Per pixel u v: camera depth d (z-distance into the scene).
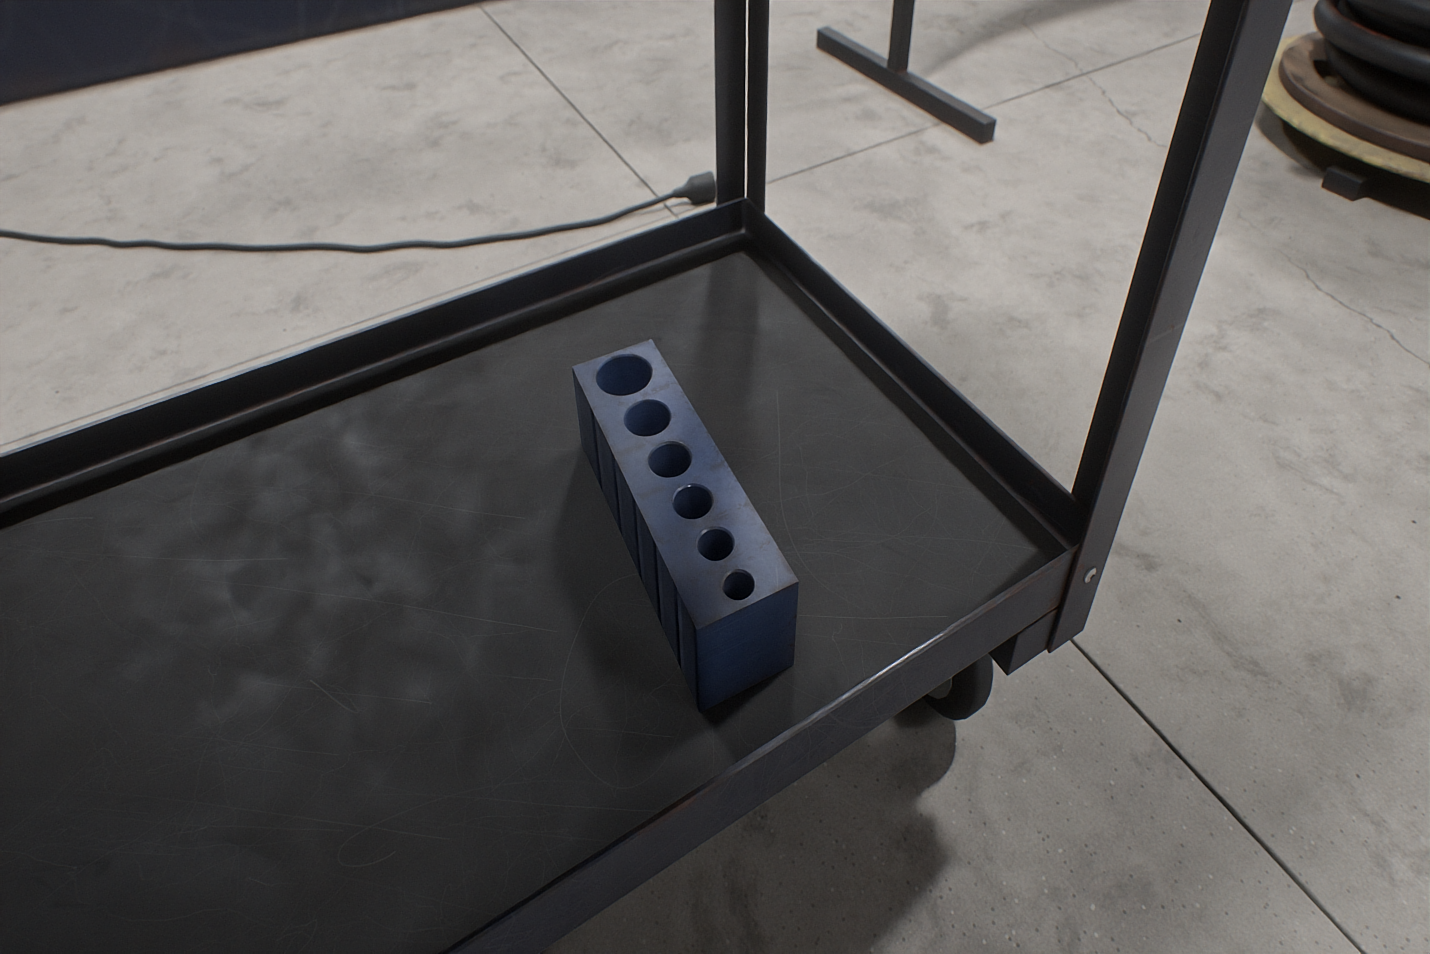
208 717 0.469
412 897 0.398
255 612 0.518
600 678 0.478
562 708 0.465
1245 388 0.918
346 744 0.454
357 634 0.504
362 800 0.432
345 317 1.071
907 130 1.406
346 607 0.519
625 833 0.416
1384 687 0.662
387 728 0.460
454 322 0.714
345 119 1.515
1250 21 0.334
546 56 1.707
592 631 0.501
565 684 0.476
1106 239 1.144
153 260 1.187
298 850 0.415
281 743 0.456
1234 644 0.693
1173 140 0.406
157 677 0.488
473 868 0.407
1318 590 0.728
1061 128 1.392
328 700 0.474
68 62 0.156
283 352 1.023
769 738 0.449
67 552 0.558
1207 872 0.570
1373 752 0.625
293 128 1.494
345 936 0.387
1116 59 1.596
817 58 1.650
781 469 0.591
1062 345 0.982
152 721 0.468
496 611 0.513
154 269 1.170
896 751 0.638
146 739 0.460
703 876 0.578
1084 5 1.819
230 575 0.540
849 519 0.556
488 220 1.237
